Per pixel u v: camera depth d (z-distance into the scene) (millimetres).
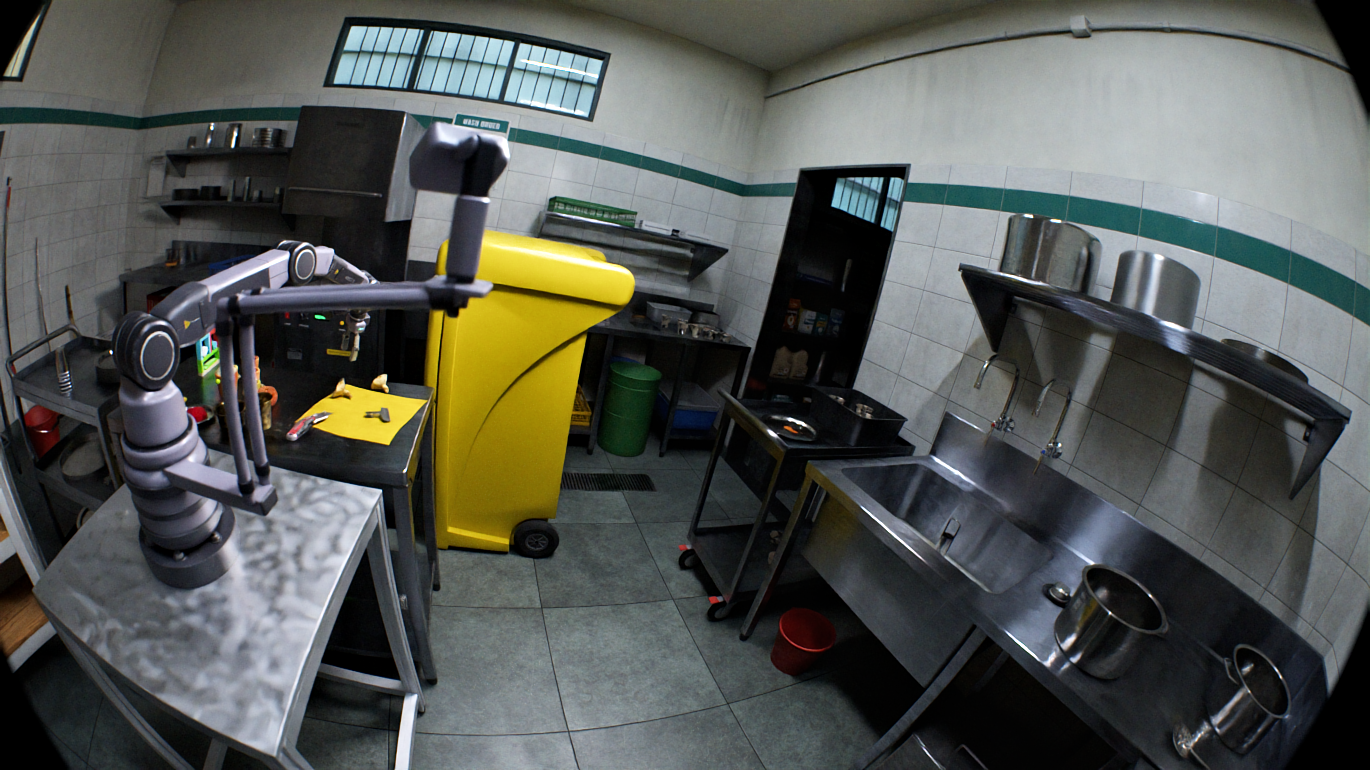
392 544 1589
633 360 3391
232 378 322
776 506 2714
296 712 294
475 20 2255
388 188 1894
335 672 829
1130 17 681
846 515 1278
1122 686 433
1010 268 1071
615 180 2992
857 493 1214
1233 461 533
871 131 2100
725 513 2528
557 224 2956
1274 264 400
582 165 2878
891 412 1779
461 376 1494
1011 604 752
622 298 1563
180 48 1255
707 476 1873
